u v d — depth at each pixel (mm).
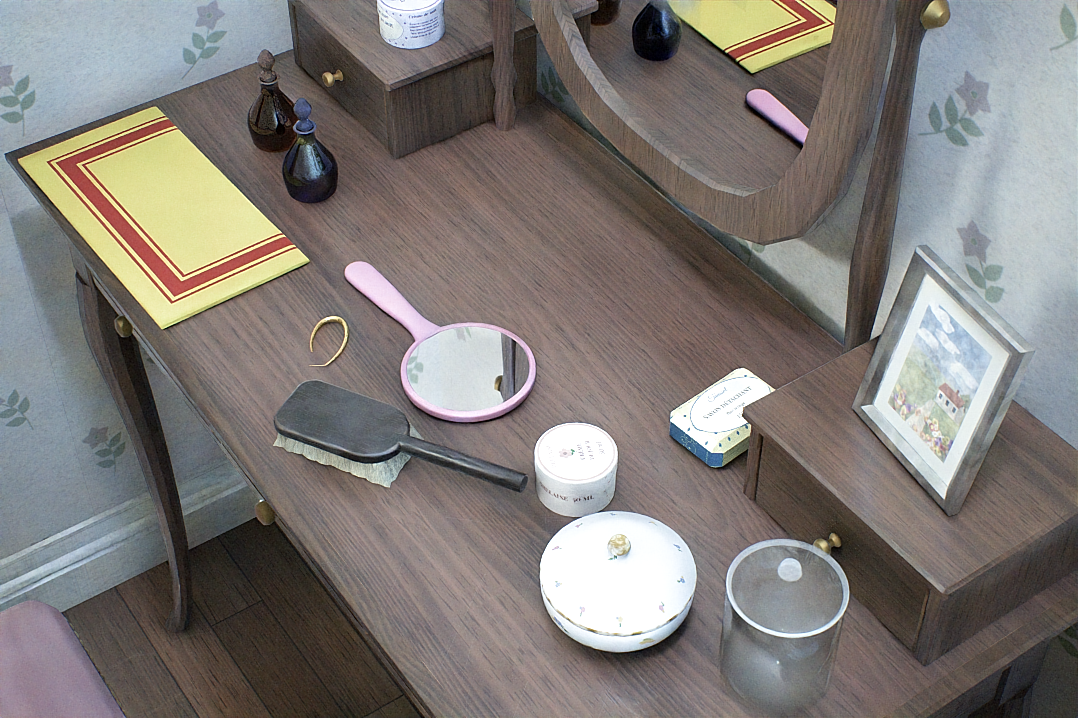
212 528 2259
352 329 1469
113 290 1509
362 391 1414
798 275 1527
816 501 1242
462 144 1663
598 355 1444
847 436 1241
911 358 1198
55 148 1652
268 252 1536
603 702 1188
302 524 1308
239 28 1835
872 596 1230
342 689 2094
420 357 1429
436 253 1543
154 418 1890
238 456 1363
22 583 2111
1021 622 1238
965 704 1317
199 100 1718
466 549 1289
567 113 1766
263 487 1338
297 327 1471
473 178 1624
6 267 1839
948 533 1174
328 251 1545
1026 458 1225
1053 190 1211
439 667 1210
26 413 1977
